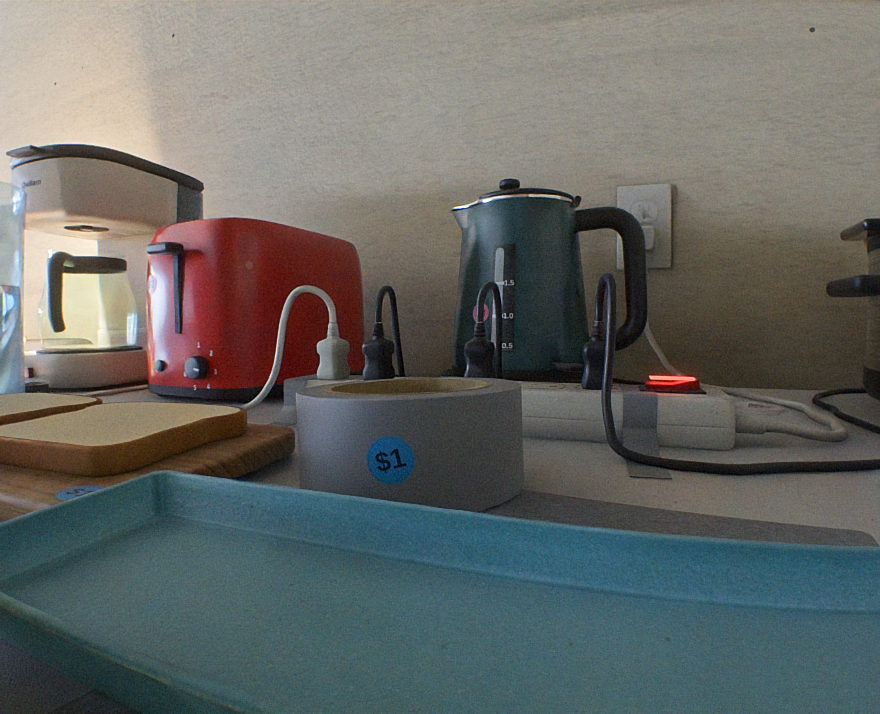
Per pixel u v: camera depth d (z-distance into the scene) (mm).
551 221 510
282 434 289
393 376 421
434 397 194
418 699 94
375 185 812
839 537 167
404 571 146
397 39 779
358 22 800
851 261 590
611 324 314
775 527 181
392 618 123
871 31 546
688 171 651
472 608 127
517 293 506
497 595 132
